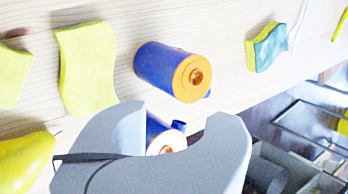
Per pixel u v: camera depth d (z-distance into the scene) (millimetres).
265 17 516
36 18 293
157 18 383
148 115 364
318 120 3139
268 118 2398
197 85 324
